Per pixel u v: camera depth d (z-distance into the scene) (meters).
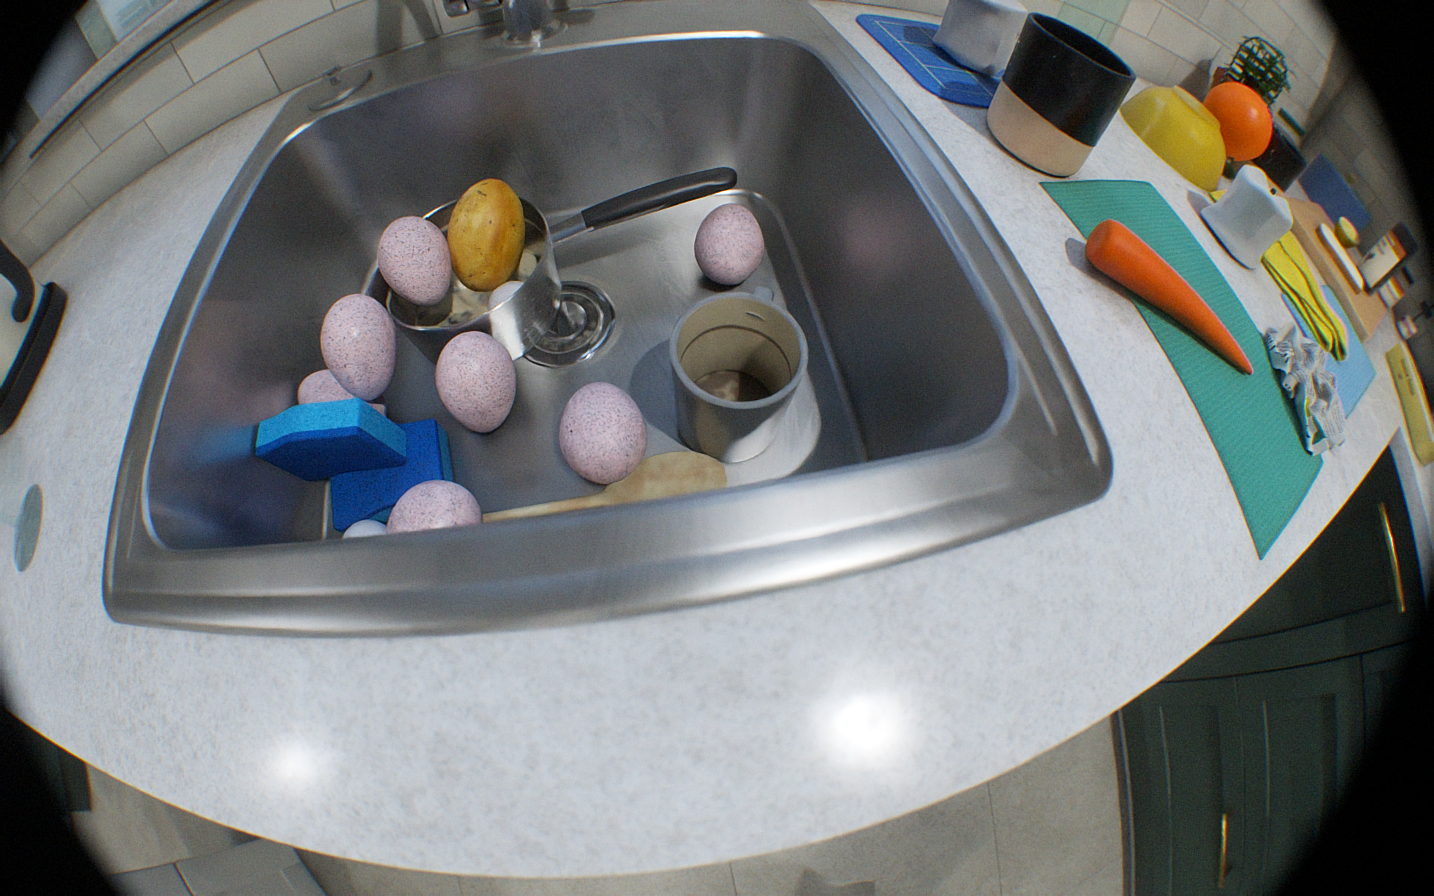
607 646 0.153
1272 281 0.266
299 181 0.322
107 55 0.167
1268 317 0.242
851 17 0.377
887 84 0.306
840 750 0.139
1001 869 0.721
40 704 0.090
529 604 0.155
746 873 0.761
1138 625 0.152
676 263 0.442
